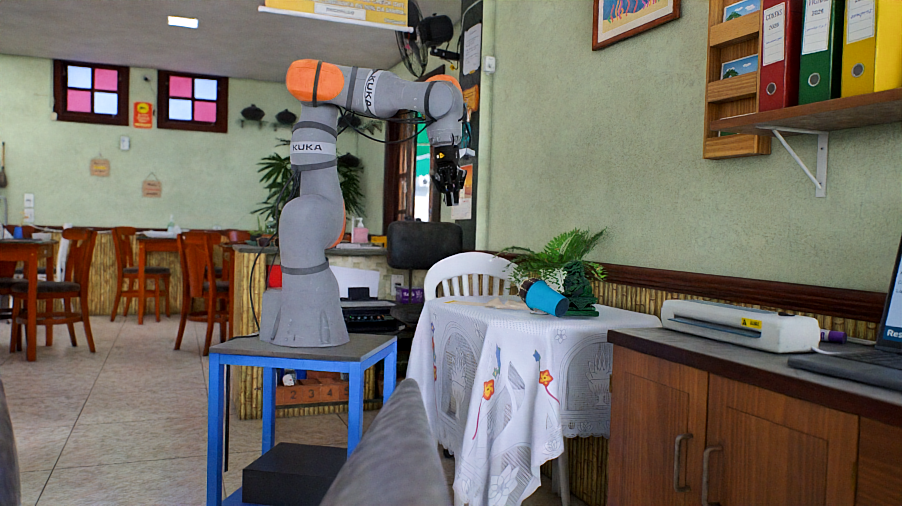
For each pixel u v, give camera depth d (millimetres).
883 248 1448
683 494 1301
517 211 3001
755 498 1141
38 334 5568
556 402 1751
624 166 2290
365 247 3747
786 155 1682
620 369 1494
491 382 1855
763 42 1495
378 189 6789
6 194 6371
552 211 2722
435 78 1973
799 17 1444
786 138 1683
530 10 2918
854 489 975
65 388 3870
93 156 6624
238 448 2945
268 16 4923
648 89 2179
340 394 3545
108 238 6698
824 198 1582
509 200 3074
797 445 1066
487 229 3273
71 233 5051
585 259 2498
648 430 1400
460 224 3434
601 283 2395
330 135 2057
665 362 1358
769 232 1727
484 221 3272
